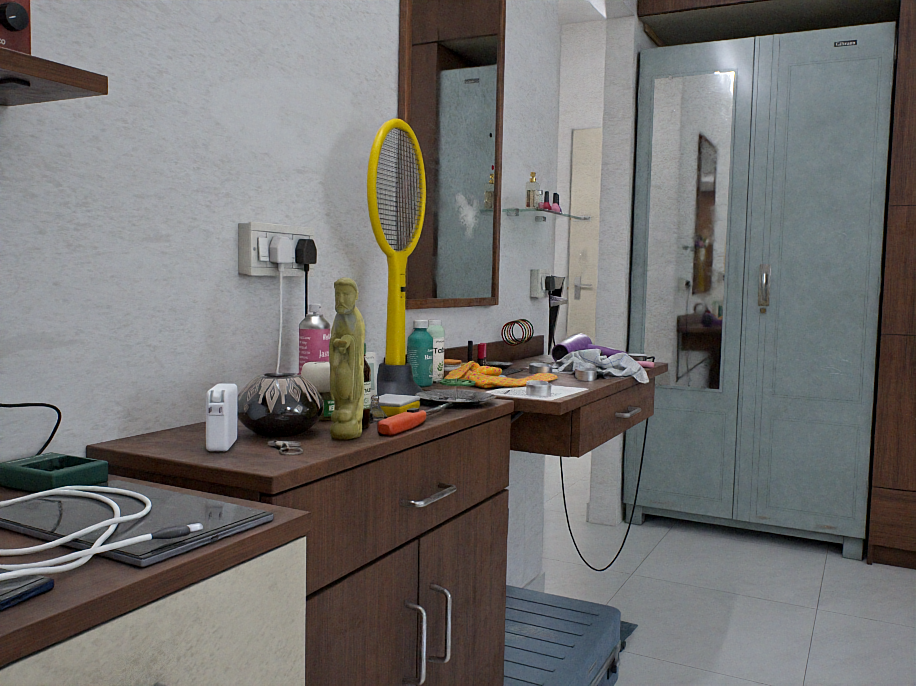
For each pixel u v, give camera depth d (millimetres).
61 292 1029
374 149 1451
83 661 617
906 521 2932
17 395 983
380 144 1458
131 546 711
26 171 978
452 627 1368
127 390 1128
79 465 932
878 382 2949
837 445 3041
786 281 3091
